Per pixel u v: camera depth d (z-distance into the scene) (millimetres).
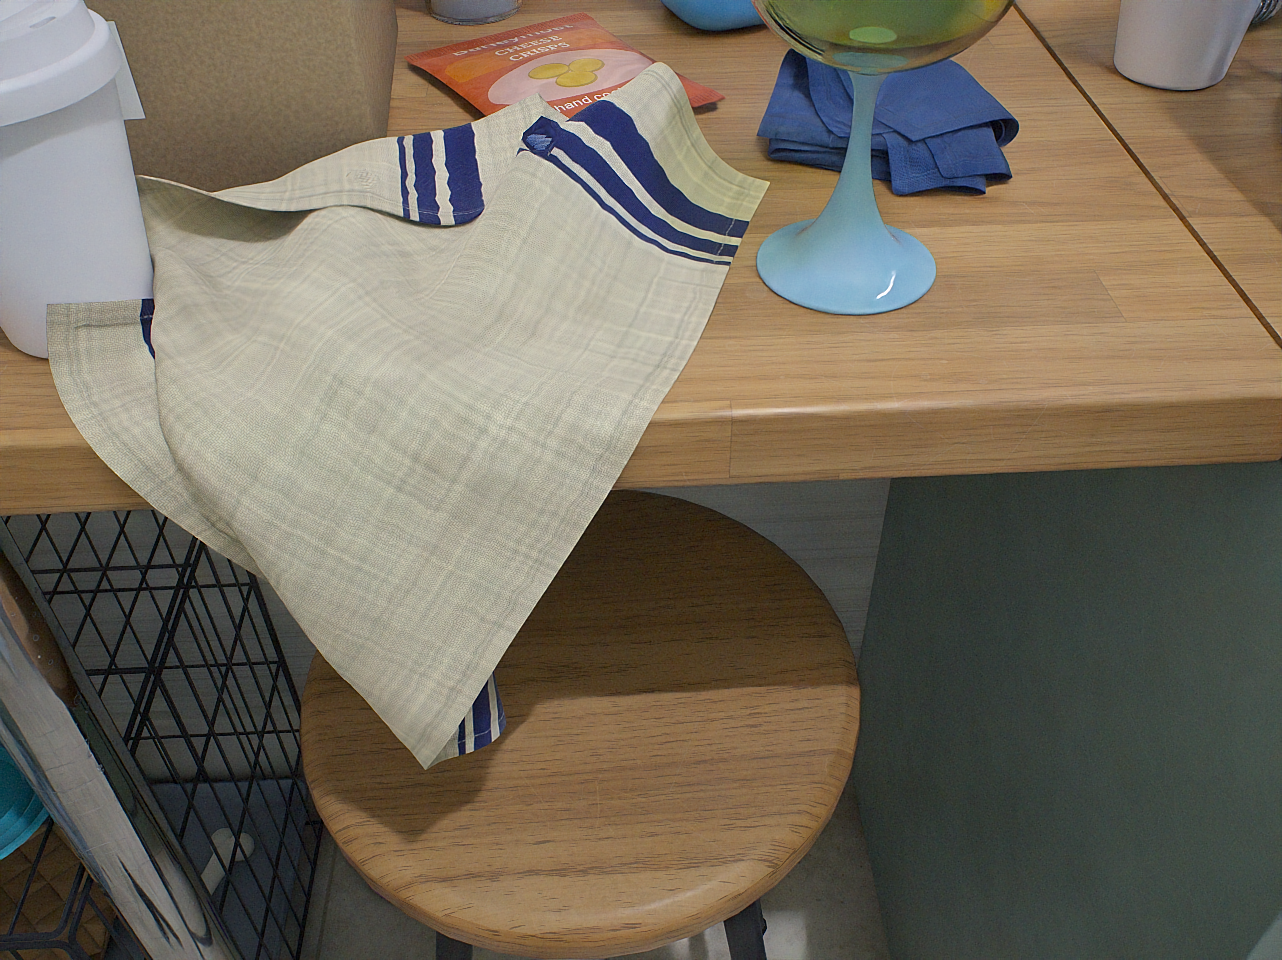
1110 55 660
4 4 396
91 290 435
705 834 573
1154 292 478
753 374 441
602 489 431
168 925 717
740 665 652
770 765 602
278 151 544
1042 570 718
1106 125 601
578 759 608
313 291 450
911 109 568
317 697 639
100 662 1235
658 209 513
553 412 423
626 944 546
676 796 590
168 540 1118
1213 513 510
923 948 1054
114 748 625
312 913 1241
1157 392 429
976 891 884
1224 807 511
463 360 437
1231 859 507
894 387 433
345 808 587
